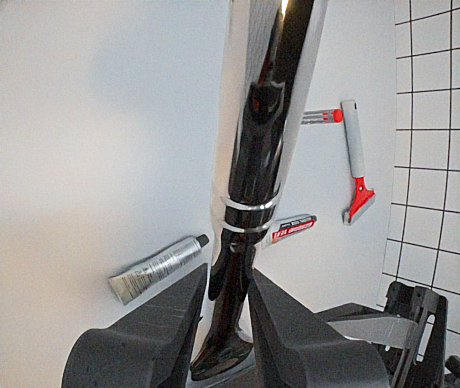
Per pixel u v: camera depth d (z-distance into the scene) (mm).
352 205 534
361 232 597
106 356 56
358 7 531
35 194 232
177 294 97
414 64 624
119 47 265
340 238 543
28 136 224
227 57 55
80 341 59
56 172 242
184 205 328
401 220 667
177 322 81
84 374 53
